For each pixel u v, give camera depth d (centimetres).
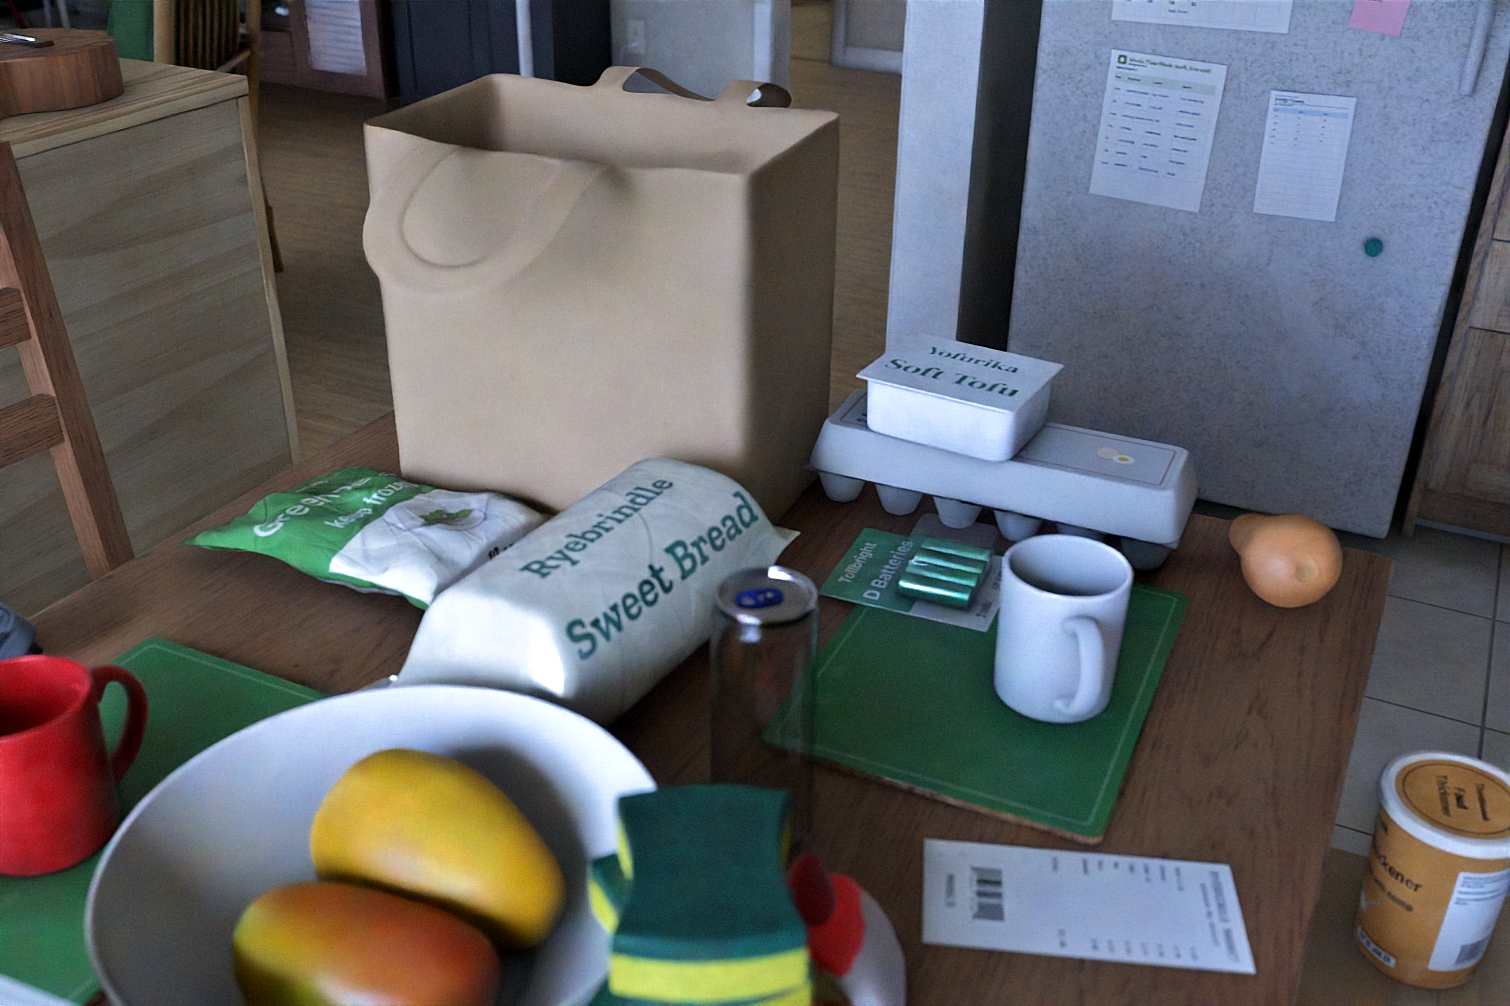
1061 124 253.4
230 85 183.4
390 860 71.1
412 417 116.6
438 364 113.6
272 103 544.0
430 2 487.1
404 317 112.5
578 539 91.6
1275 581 103.6
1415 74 225.7
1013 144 278.4
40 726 83.2
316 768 80.6
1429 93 225.9
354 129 512.8
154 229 178.3
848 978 68.0
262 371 200.3
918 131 257.7
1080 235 260.3
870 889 80.5
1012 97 271.0
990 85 257.5
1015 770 88.8
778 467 113.5
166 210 179.3
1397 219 235.6
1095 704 88.1
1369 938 99.6
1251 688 97.6
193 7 317.9
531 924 71.5
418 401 115.8
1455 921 94.7
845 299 372.4
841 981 67.9
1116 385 269.2
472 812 72.5
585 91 119.1
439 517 107.5
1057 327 269.6
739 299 100.1
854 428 115.7
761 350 104.5
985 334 290.6
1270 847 84.0
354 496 110.9
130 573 108.5
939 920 78.4
